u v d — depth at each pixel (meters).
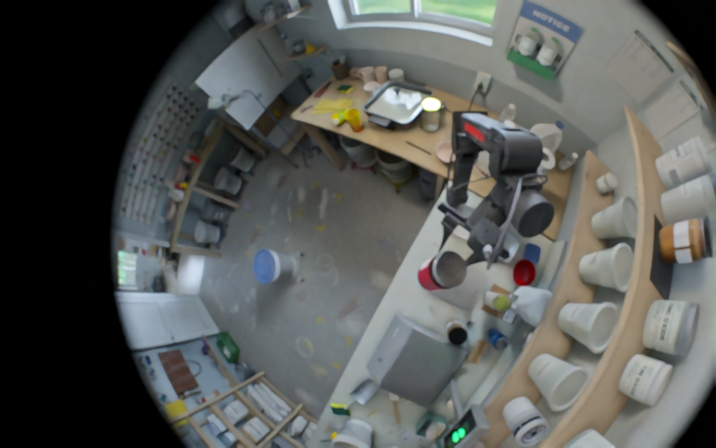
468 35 0.517
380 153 1.431
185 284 1.478
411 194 1.747
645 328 0.147
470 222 0.314
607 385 0.140
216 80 0.348
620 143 0.459
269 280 1.163
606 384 0.140
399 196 1.743
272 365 1.430
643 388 0.083
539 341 0.396
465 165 0.503
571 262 0.428
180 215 0.772
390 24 0.541
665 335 0.099
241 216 1.697
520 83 0.628
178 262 1.522
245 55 0.418
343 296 1.596
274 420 0.913
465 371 0.692
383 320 0.723
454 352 0.610
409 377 0.591
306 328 1.533
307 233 1.678
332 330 1.542
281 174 1.780
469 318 0.730
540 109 0.702
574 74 0.415
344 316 1.565
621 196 0.427
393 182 1.679
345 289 1.606
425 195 1.702
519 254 0.772
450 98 0.901
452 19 0.498
